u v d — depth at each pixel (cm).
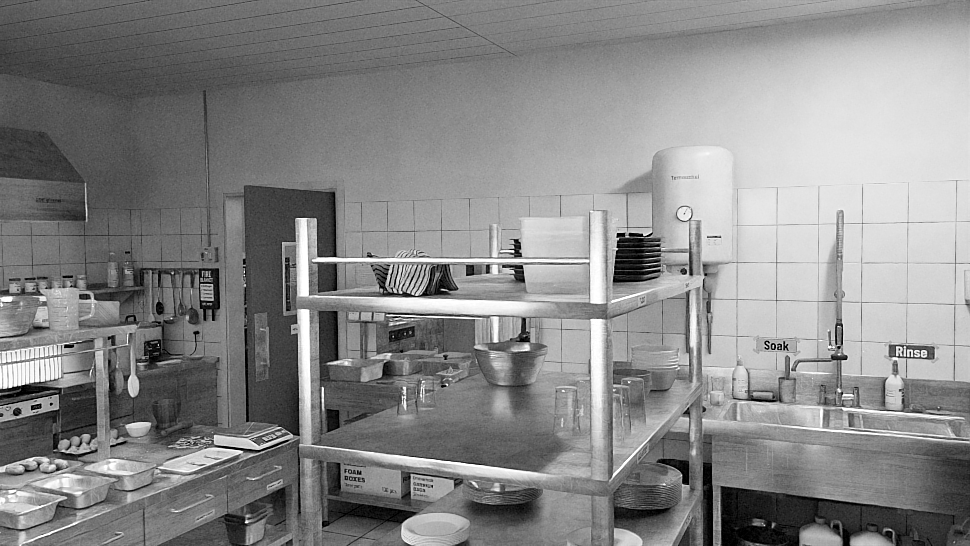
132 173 604.2
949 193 382.8
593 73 452.9
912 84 387.3
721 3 372.6
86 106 568.0
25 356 286.4
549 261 157.9
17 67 495.6
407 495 473.6
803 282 411.2
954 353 384.8
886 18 390.8
